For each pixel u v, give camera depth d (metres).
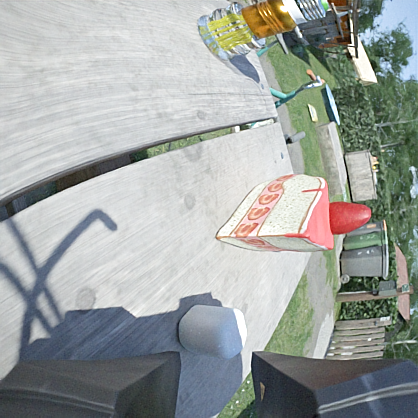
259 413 0.080
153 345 0.125
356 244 4.861
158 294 0.134
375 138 7.213
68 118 0.098
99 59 0.110
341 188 4.245
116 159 0.155
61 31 0.087
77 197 0.102
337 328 4.073
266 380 0.078
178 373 0.108
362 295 3.942
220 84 0.210
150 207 0.137
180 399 0.131
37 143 0.085
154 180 0.141
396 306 3.823
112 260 0.114
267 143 0.278
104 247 0.111
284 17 0.161
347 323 4.074
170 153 0.154
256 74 0.283
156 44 0.148
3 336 0.062
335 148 4.273
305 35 4.085
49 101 0.088
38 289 0.080
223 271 0.185
